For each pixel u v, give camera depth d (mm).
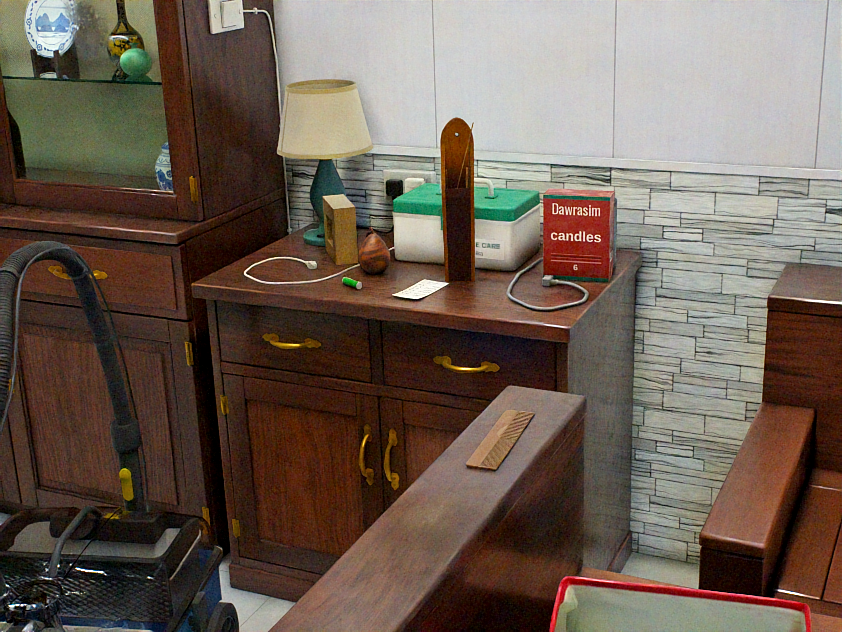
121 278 2580
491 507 1378
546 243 2355
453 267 2366
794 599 1876
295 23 2713
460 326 2201
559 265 2361
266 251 2634
